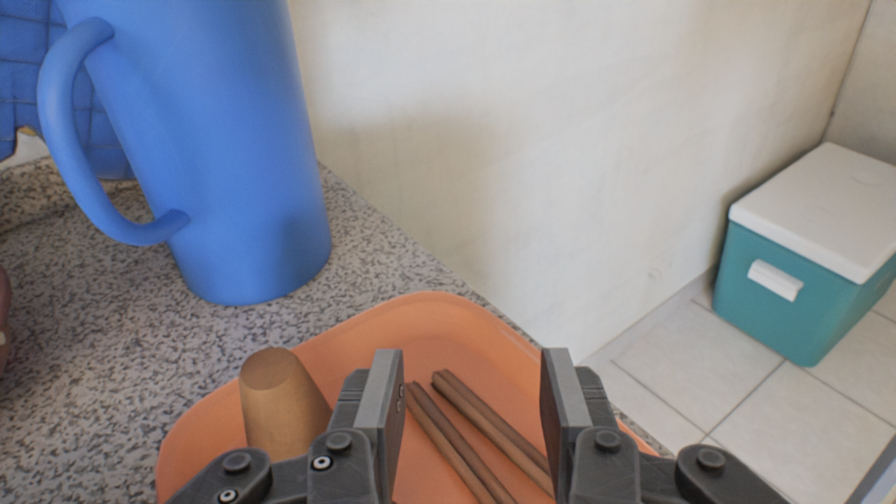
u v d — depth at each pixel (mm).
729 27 1146
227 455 114
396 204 816
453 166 850
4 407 364
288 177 391
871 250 1301
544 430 153
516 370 364
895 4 1493
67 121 283
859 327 1598
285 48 358
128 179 500
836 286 1320
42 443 343
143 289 447
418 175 816
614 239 1258
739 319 1593
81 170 296
